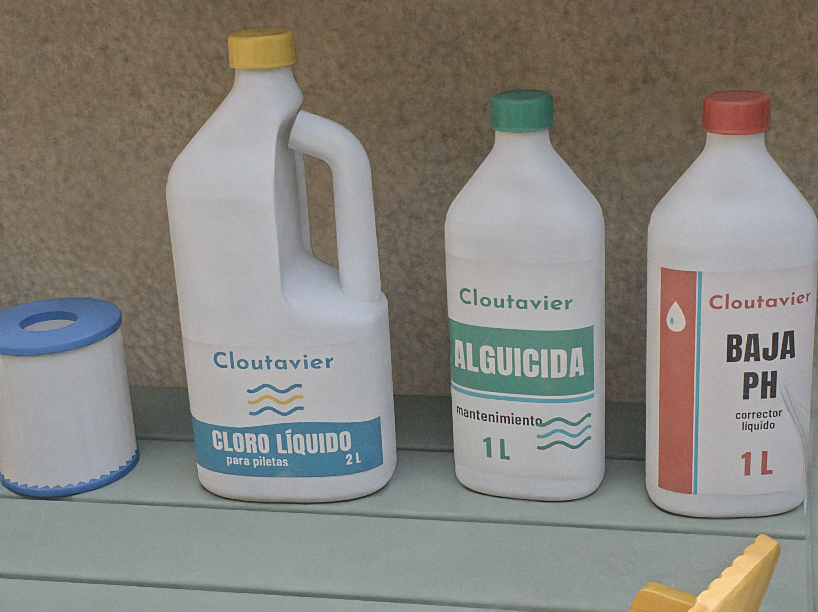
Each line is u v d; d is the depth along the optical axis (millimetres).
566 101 911
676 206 748
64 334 849
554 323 783
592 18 889
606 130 913
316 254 985
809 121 885
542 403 801
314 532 806
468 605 731
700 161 750
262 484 835
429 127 936
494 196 775
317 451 823
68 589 760
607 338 964
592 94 906
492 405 812
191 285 803
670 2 876
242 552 788
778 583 729
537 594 730
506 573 752
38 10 963
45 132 994
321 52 933
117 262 1019
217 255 788
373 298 820
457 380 821
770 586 727
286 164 811
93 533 819
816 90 878
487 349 800
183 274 805
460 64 917
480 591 736
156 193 993
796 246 740
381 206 963
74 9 957
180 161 790
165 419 973
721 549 765
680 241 743
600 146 917
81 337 843
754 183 736
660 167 914
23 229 1025
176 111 968
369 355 812
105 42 961
